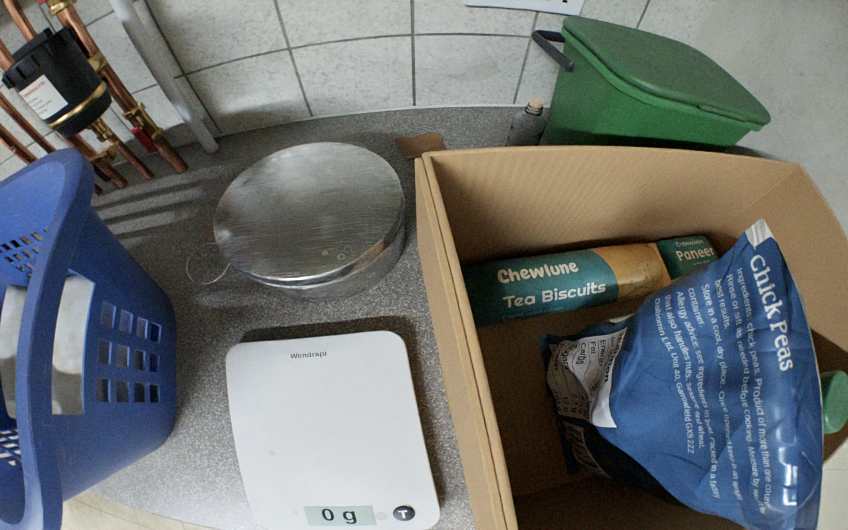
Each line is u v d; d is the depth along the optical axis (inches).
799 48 5.71
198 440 9.75
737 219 11.50
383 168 11.50
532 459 9.76
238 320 12.15
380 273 12.32
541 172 7.34
